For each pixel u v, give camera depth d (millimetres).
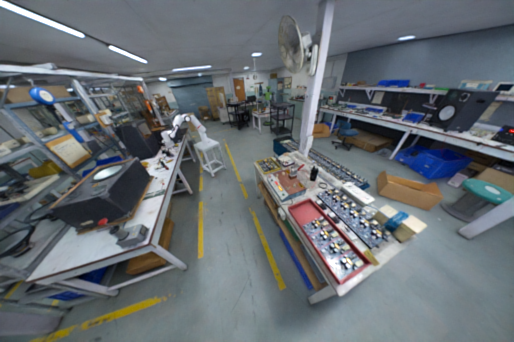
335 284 643
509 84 1374
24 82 1804
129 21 928
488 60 1599
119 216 983
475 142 1534
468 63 1776
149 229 973
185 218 1915
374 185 2094
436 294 963
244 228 1704
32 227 883
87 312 1074
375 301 1002
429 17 1257
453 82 1980
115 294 1164
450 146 2208
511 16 1175
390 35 1963
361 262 670
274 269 1291
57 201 833
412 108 2595
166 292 1195
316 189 1224
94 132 5291
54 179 1060
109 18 842
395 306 955
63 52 1210
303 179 1360
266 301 1093
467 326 787
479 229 1157
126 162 1276
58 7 636
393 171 2327
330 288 681
